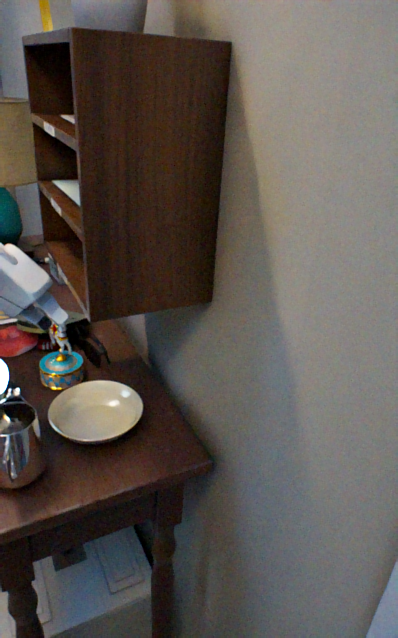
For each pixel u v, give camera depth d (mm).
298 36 389
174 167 507
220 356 620
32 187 1902
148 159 490
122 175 485
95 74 432
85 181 471
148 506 697
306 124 398
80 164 462
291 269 451
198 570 847
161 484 633
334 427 433
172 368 792
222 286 583
